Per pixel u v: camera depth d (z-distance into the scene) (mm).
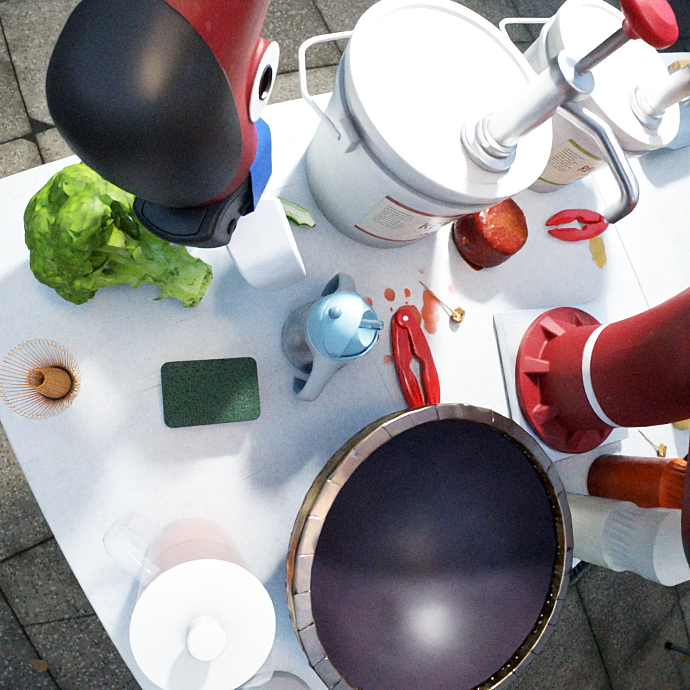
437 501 529
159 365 472
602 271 723
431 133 398
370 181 441
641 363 470
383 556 510
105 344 456
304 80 427
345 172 462
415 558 520
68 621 996
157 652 285
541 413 594
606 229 743
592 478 642
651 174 820
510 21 581
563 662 1472
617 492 598
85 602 1019
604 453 672
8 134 1093
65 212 330
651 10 237
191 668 291
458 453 501
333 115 442
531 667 1423
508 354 610
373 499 507
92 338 453
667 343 436
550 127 450
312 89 1430
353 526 494
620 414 514
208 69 188
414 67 403
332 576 458
